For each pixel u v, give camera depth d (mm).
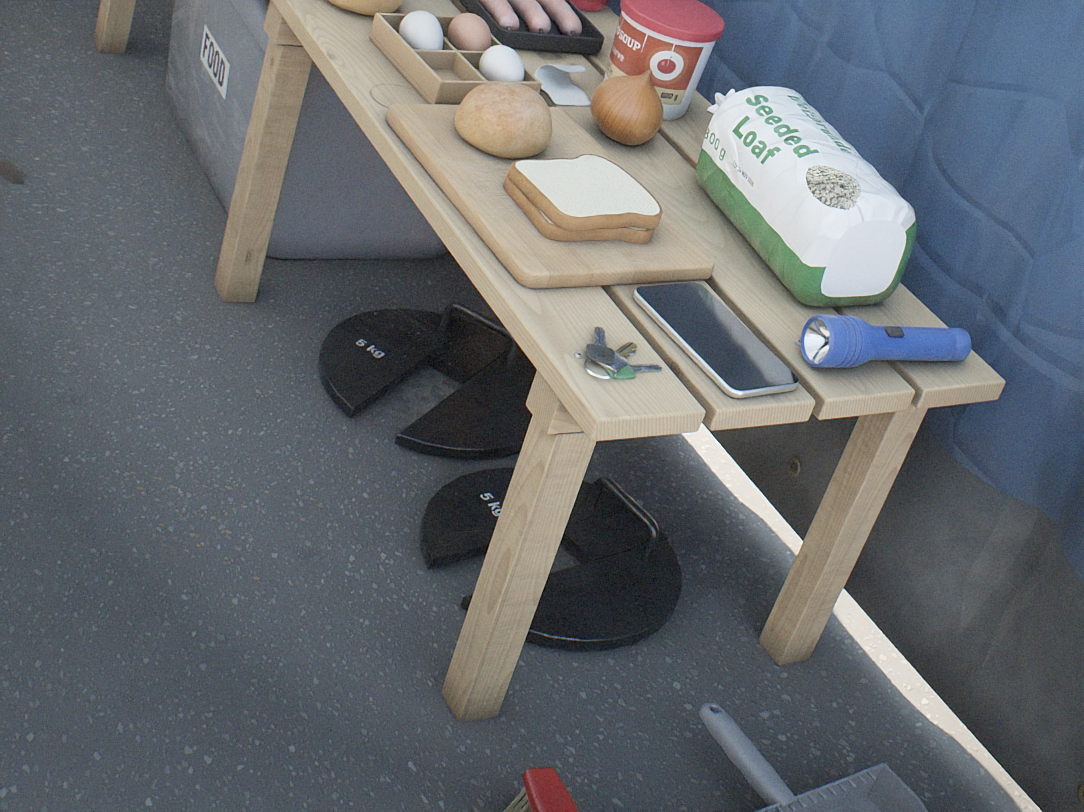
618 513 1773
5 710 1259
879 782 1486
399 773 1356
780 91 1658
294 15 1758
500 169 1542
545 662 1551
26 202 1975
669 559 1725
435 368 1940
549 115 1588
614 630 1593
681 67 1772
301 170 1999
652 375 1334
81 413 1656
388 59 1722
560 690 1520
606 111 1688
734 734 1453
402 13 1842
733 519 1863
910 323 1549
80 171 2084
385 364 1890
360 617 1525
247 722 1351
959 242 1673
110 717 1298
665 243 1512
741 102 1634
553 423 1318
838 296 1518
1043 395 1586
